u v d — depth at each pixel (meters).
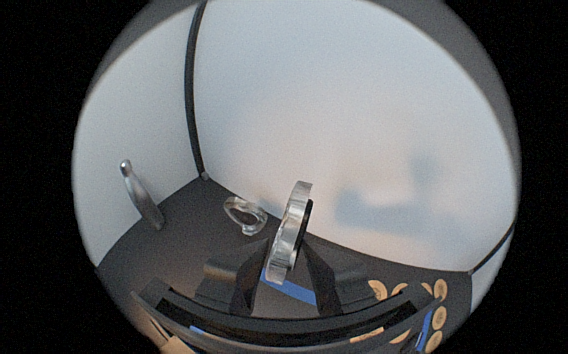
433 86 0.116
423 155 0.177
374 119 0.197
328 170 0.283
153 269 0.171
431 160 0.171
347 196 0.291
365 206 0.281
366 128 0.211
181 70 0.280
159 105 0.270
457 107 0.101
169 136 0.355
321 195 0.321
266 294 0.238
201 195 0.463
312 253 0.093
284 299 0.233
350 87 0.189
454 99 0.099
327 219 0.350
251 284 0.074
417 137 0.171
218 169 0.483
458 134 0.120
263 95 0.263
